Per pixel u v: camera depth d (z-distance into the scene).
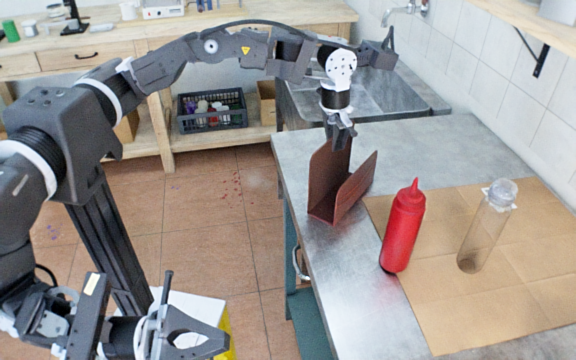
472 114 1.158
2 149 0.488
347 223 0.814
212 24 1.835
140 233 2.005
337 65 0.656
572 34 0.582
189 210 2.135
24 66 1.803
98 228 0.682
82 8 2.166
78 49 1.810
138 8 1.955
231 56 0.642
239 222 2.064
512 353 0.583
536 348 0.587
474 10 1.100
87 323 0.410
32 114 0.518
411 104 1.396
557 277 0.687
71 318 0.462
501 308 0.642
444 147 1.023
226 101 2.673
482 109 1.147
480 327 0.617
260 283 1.764
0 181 0.439
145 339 0.441
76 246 1.935
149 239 1.972
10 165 0.467
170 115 2.630
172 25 1.838
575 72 0.795
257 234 1.995
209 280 1.777
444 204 0.847
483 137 1.061
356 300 0.671
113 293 0.833
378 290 0.685
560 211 0.822
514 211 0.826
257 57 0.643
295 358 1.487
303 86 1.792
